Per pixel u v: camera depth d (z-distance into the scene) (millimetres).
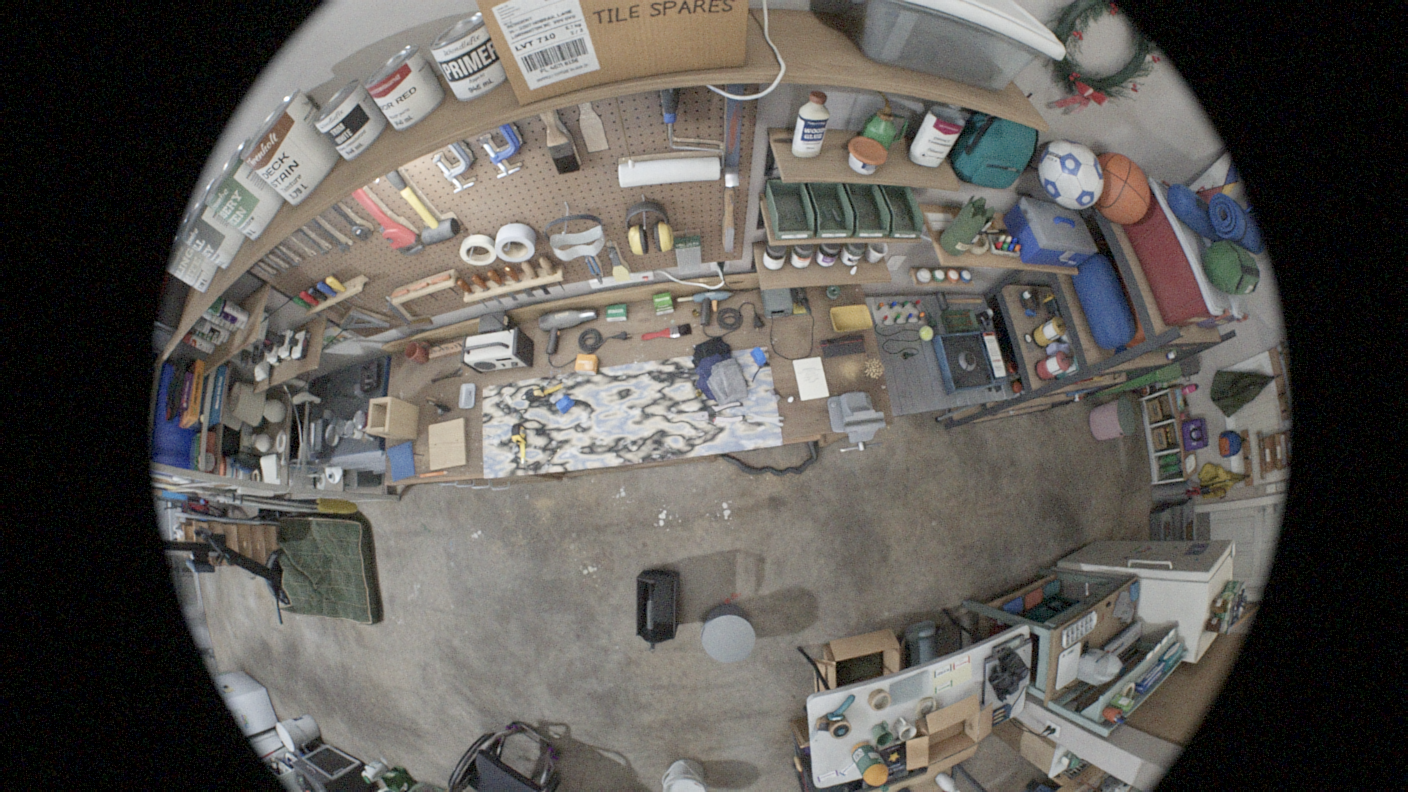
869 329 1492
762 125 791
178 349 603
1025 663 1318
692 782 1671
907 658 2047
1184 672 717
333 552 1953
